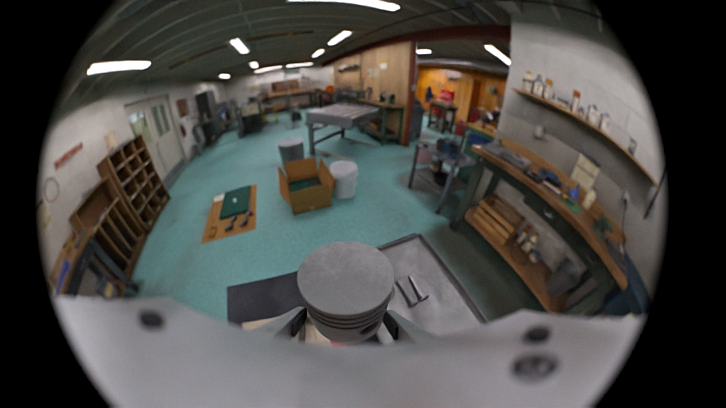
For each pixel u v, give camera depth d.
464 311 0.335
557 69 0.462
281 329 0.063
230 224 1.690
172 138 2.705
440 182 1.793
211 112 4.178
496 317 0.916
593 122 0.325
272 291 0.394
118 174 1.004
